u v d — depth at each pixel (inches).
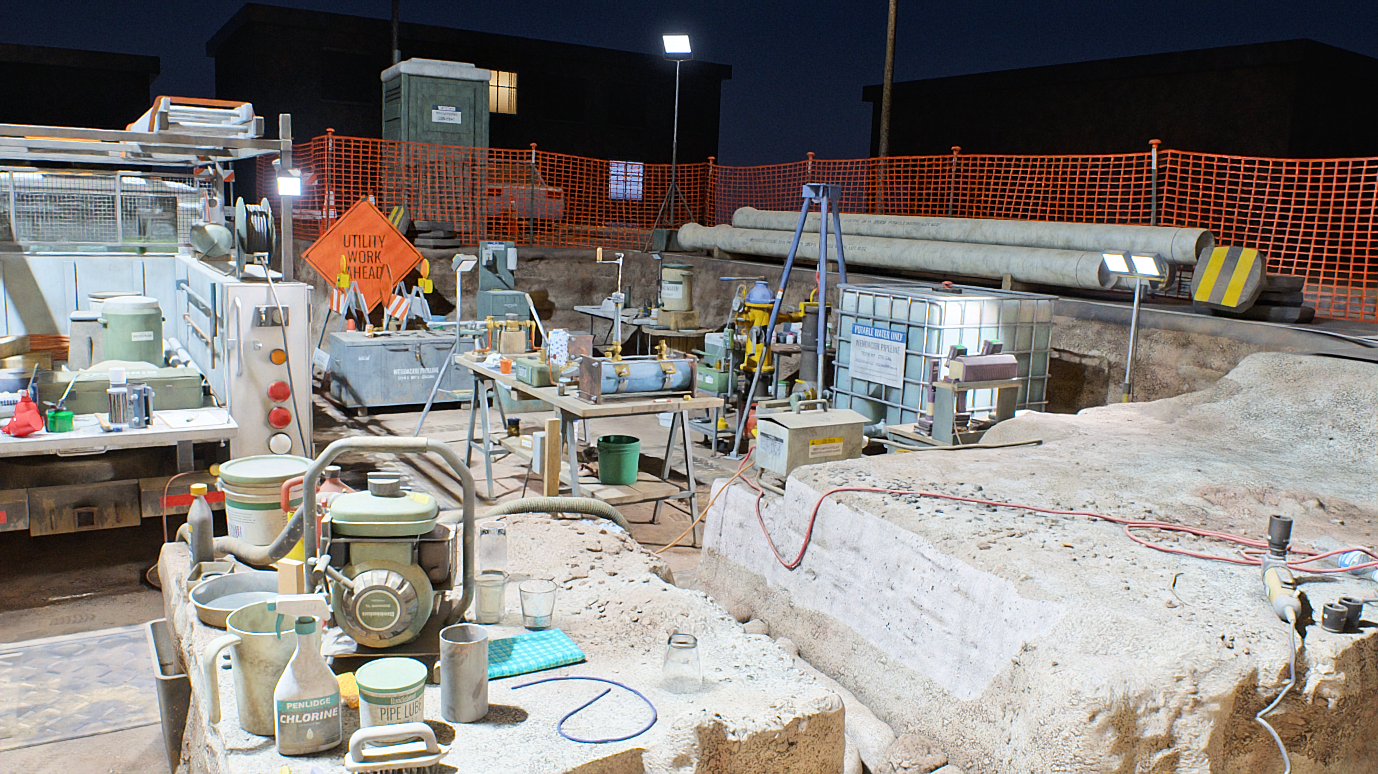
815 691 76.41
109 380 181.45
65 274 251.59
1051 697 90.38
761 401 296.07
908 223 394.65
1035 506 127.07
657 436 338.13
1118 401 279.90
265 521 110.15
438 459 294.75
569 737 69.62
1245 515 125.16
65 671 153.19
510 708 73.61
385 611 75.35
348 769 62.28
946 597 109.59
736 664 82.73
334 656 76.84
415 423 341.33
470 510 81.87
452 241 470.33
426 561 78.44
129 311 212.40
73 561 199.73
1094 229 324.54
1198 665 88.40
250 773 63.32
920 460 143.10
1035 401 271.72
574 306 467.39
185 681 121.91
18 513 165.60
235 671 67.64
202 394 202.91
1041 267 318.08
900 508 122.27
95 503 175.98
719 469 297.24
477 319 454.68
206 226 243.88
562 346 250.09
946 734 105.24
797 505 134.36
